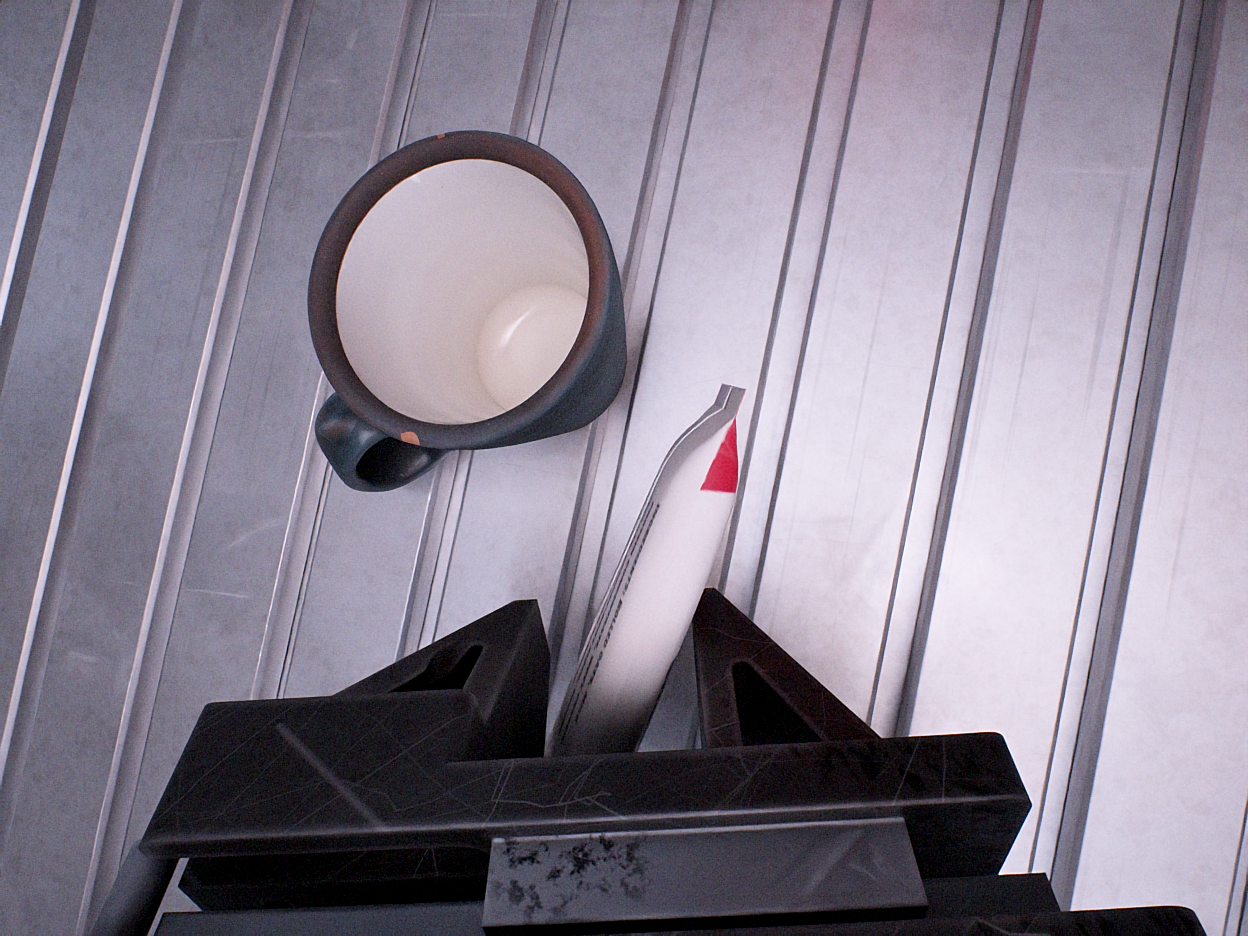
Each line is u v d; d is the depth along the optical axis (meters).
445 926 0.075
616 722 0.115
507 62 0.236
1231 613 0.185
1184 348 0.192
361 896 0.084
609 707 0.114
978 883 0.074
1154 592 0.189
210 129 0.256
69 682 0.250
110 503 0.252
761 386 0.214
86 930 0.244
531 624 0.125
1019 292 0.201
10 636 0.256
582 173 0.228
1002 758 0.075
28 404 0.262
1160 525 0.190
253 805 0.078
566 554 0.220
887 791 0.074
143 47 0.265
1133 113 0.199
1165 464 0.191
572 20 0.233
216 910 0.086
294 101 0.251
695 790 0.075
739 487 0.212
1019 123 0.205
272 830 0.076
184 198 0.256
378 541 0.232
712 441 0.108
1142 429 0.197
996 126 0.217
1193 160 0.196
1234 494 0.187
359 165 0.244
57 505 0.257
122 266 0.263
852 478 0.206
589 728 0.116
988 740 0.077
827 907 0.068
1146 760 0.186
